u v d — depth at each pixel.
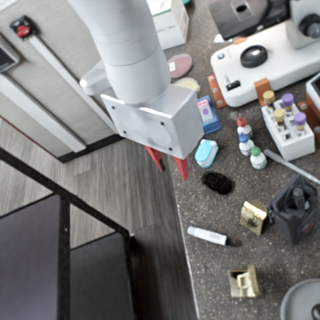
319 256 0.532
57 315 0.937
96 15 0.295
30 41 1.519
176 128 0.381
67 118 1.999
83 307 1.452
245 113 0.757
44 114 1.892
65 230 1.130
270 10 0.617
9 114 1.910
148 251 1.680
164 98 0.390
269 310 0.521
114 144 2.242
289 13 0.662
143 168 2.005
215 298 0.567
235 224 0.623
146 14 0.316
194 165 0.739
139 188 1.932
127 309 1.359
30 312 0.992
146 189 1.905
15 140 2.822
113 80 0.362
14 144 2.795
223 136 0.748
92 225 1.936
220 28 0.653
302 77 0.723
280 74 0.710
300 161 0.635
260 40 0.792
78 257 1.614
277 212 0.474
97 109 1.933
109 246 1.569
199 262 0.613
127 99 0.374
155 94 0.370
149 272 1.615
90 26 0.313
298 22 0.666
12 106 1.863
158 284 1.562
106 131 2.144
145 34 0.323
